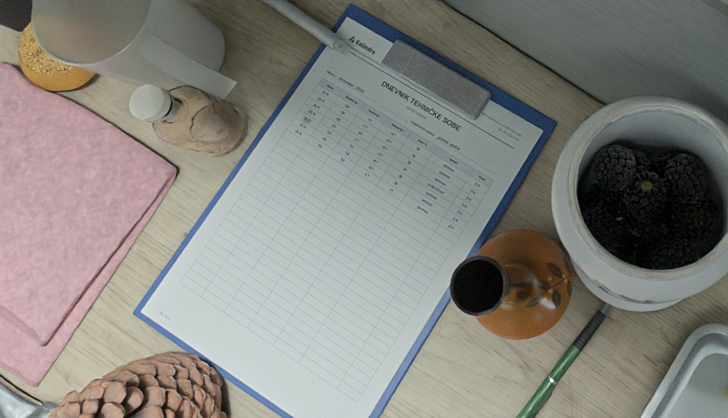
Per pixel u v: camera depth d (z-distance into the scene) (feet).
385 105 2.072
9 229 1.997
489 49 2.123
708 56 1.212
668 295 1.264
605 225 1.568
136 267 1.994
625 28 1.349
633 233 1.620
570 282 1.848
